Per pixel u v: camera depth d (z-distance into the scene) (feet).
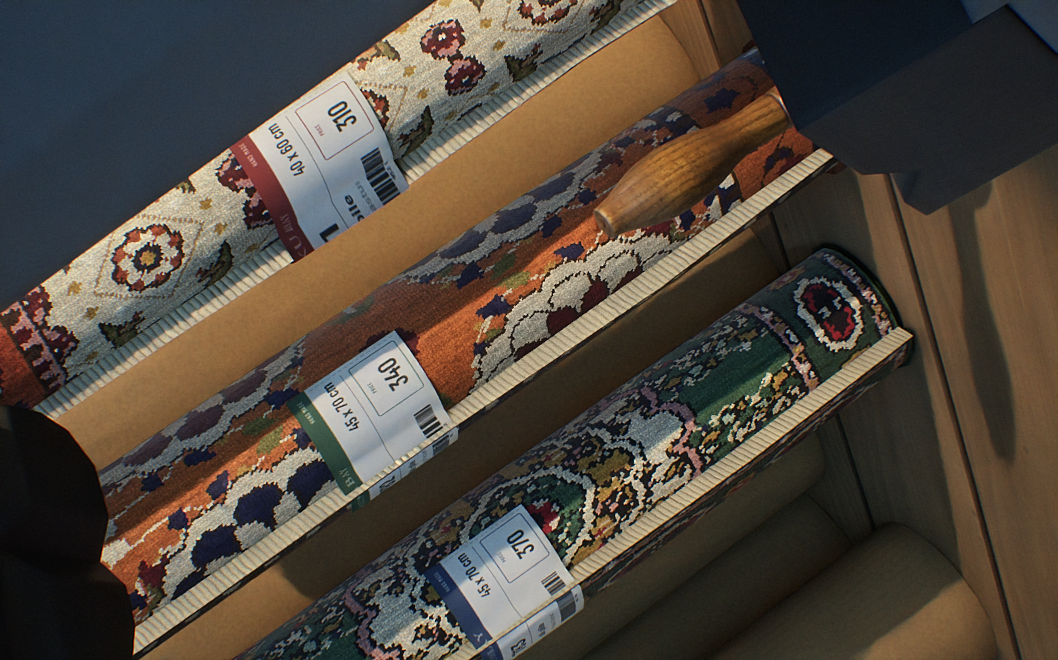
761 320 2.984
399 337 2.608
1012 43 0.236
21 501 0.356
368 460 2.603
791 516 3.844
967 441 3.073
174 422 2.616
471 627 2.797
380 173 2.460
